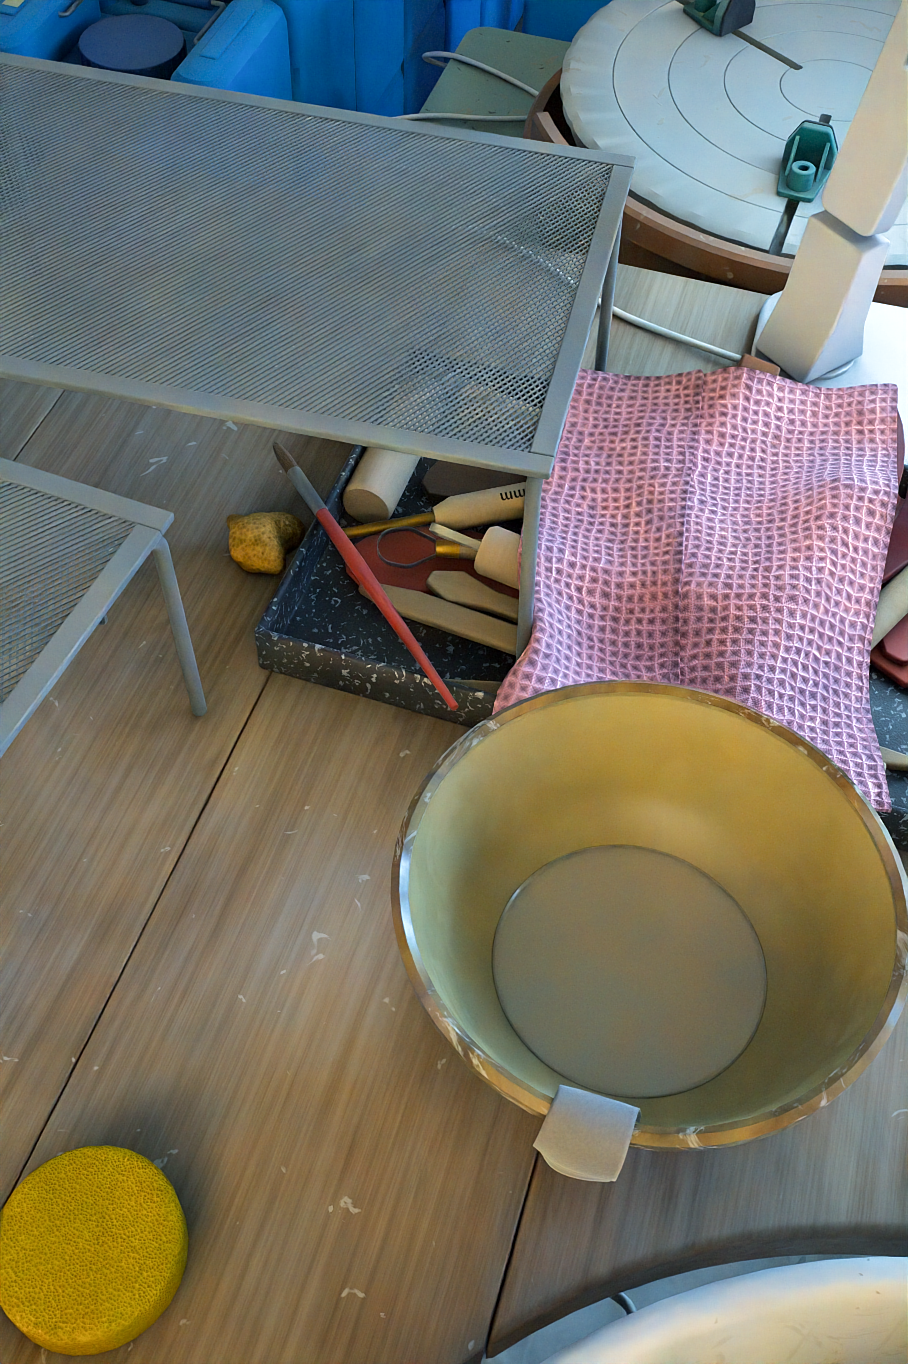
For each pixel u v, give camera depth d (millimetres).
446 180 708
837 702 664
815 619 668
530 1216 540
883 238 761
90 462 777
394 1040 580
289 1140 554
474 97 1204
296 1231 533
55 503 573
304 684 689
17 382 814
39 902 613
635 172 948
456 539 704
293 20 1210
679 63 1032
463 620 697
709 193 936
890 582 705
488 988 559
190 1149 550
